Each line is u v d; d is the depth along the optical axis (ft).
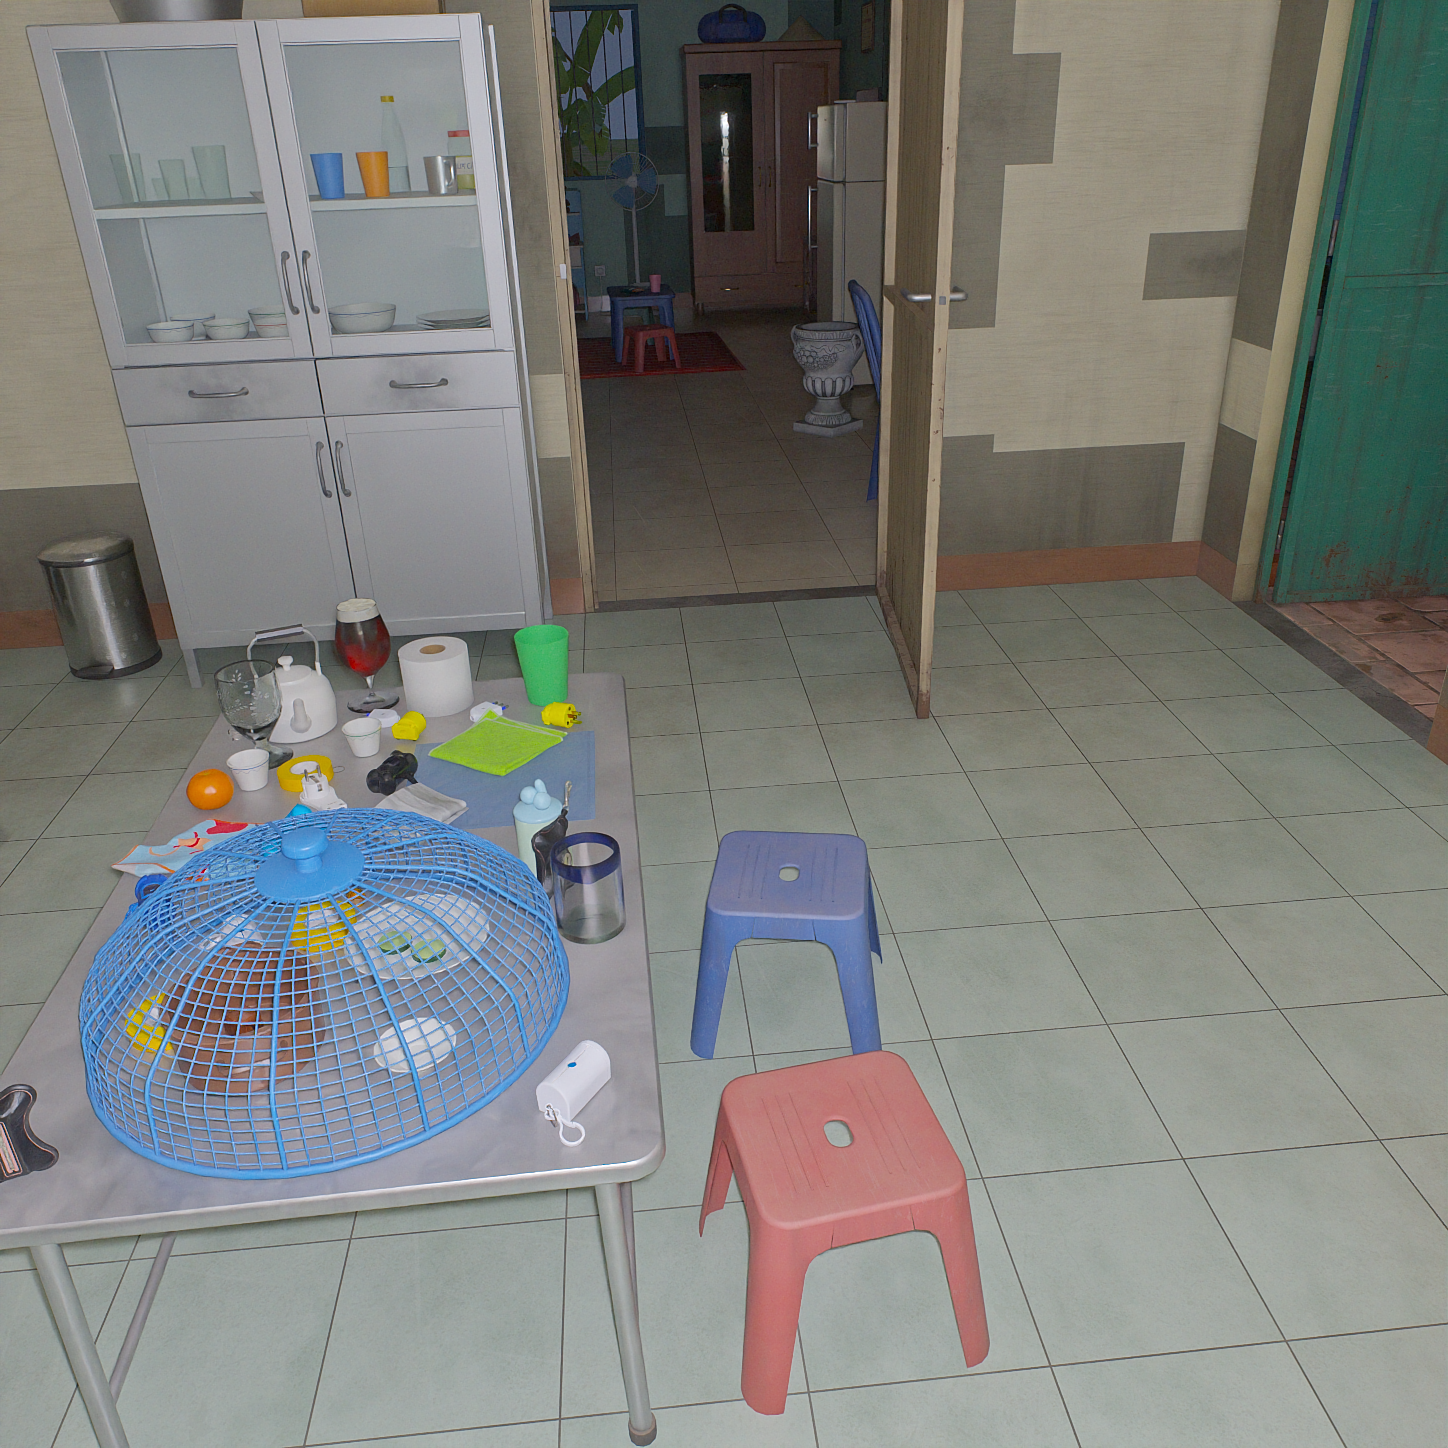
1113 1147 5.937
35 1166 3.674
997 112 10.942
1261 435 11.652
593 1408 4.810
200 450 10.288
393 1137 3.748
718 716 10.381
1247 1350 4.947
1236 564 12.246
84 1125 3.911
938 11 8.738
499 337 10.085
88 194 9.358
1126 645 11.485
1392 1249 5.361
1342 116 10.367
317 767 5.753
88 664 11.426
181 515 10.513
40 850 8.747
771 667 11.277
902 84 10.548
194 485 10.411
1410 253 10.874
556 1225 5.617
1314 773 9.184
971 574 12.889
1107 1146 5.943
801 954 7.385
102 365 11.181
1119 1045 6.582
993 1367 4.915
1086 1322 5.084
